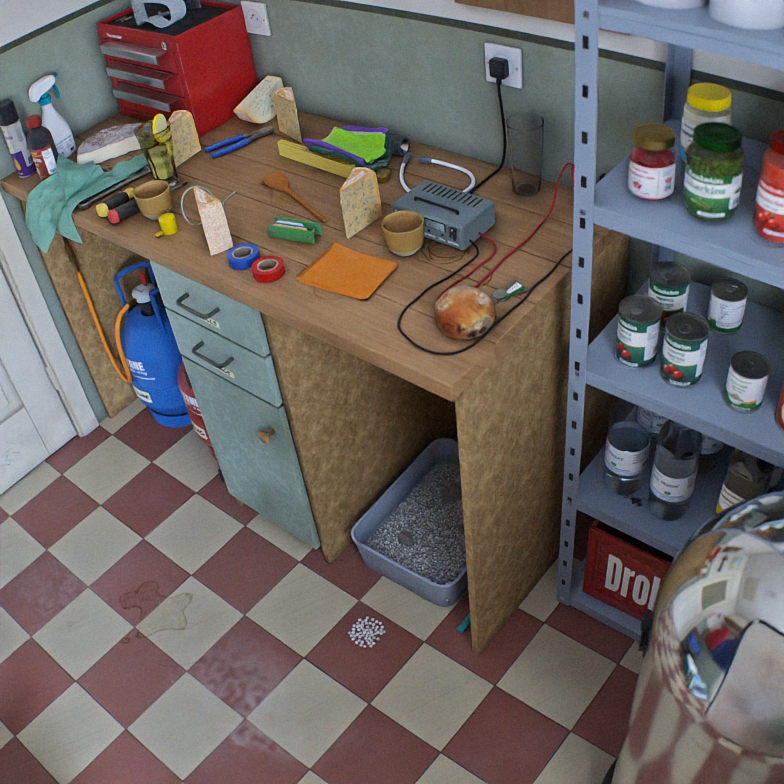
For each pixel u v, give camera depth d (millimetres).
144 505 2448
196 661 2057
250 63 2185
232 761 1854
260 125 2161
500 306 1524
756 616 986
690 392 1487
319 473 2042
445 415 2419
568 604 2056
